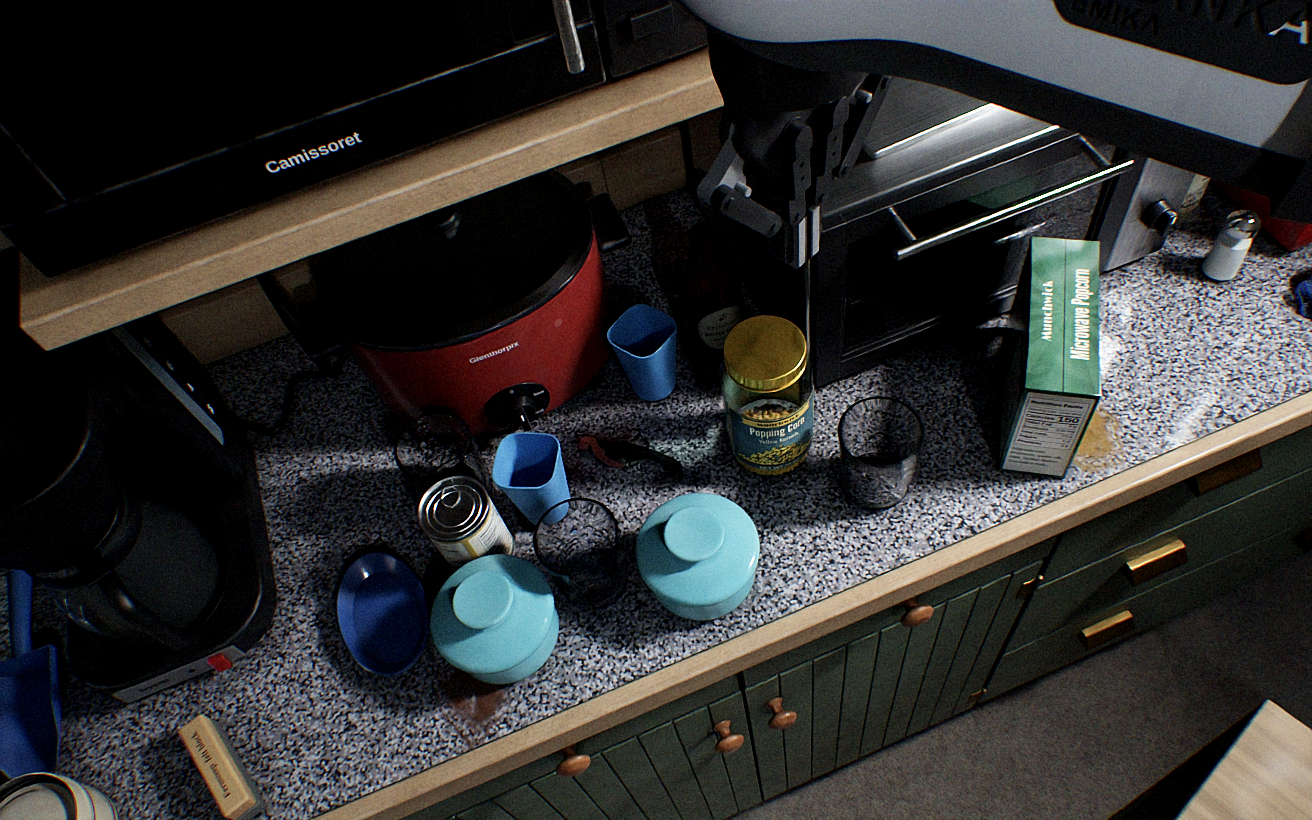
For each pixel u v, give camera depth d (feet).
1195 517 4.090
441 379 3.153
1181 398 3.260
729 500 3.010
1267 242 3.573
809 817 5.478
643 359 3.224
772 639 2.972
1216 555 4.722
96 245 1.975
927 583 3.085
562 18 1.814
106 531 2.713
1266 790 2.540
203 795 2.923
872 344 3.316
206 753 2.870
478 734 2.923
